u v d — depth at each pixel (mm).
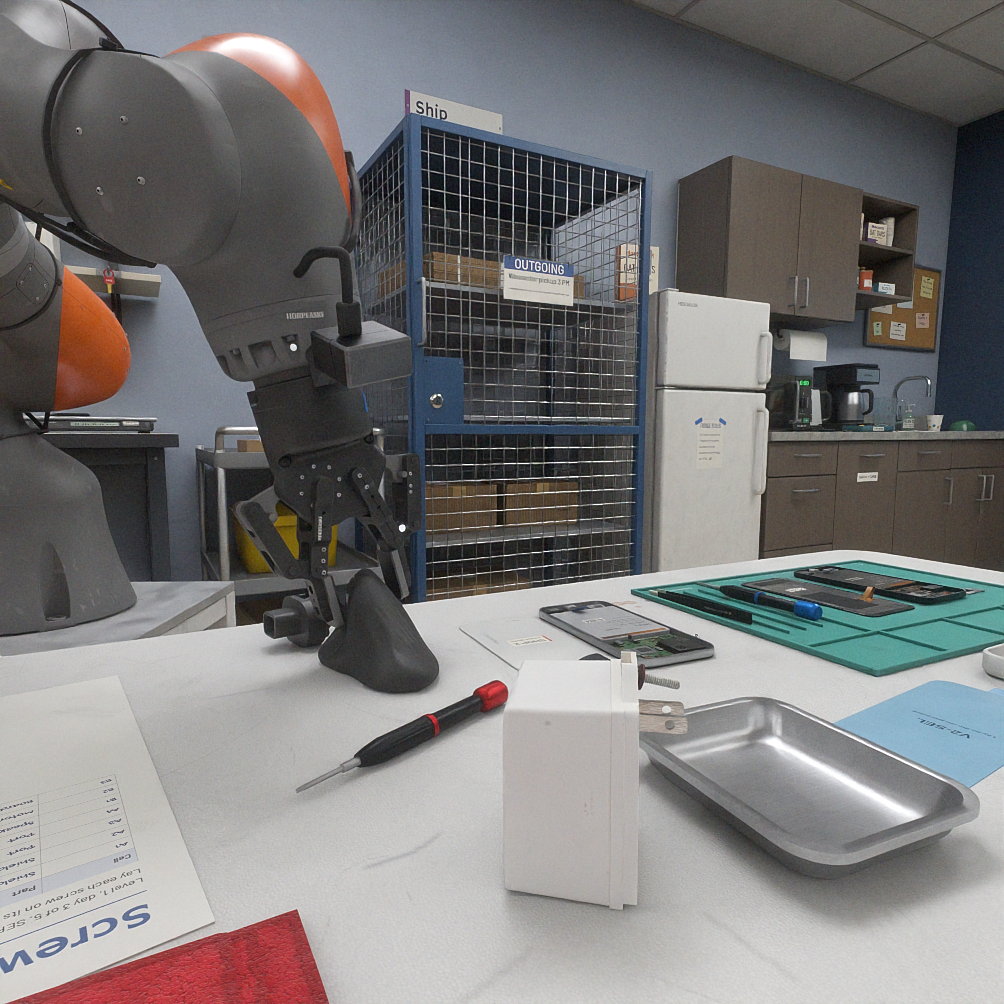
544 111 2826
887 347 4086
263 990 189
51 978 203
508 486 2413
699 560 2660
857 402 3518
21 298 755
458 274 2097
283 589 1825
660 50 3078
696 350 2546
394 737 335
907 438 3230
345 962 209
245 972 196
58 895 239
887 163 3914
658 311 2519
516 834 233
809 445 2925
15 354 816
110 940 218
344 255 348
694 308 2521
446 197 2528
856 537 3145
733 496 2716
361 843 268
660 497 2541
